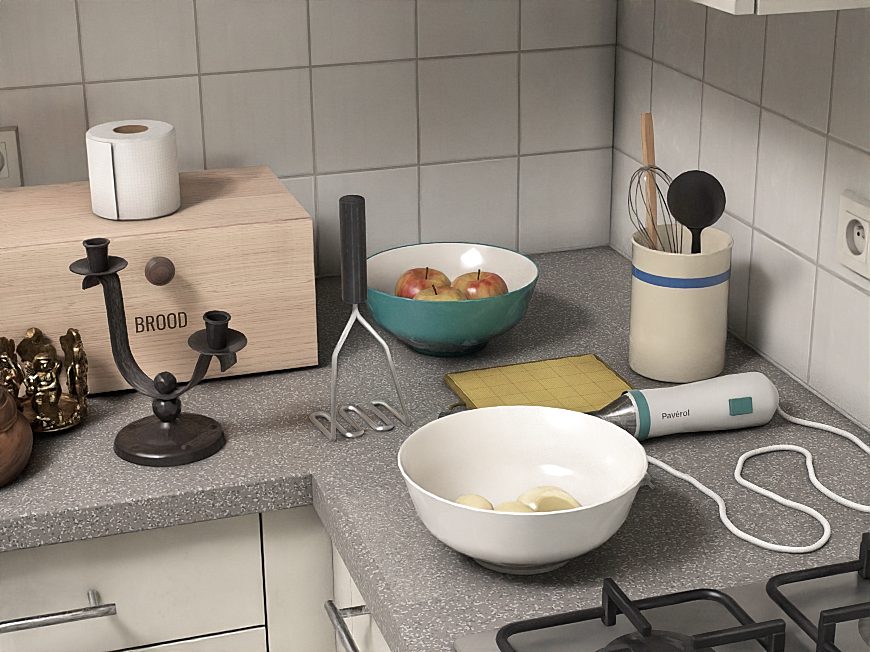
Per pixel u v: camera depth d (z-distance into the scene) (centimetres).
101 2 198.9
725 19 190.8
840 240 169.9
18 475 162.1
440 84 216.4
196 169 210.0
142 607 165.0
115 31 200.6
